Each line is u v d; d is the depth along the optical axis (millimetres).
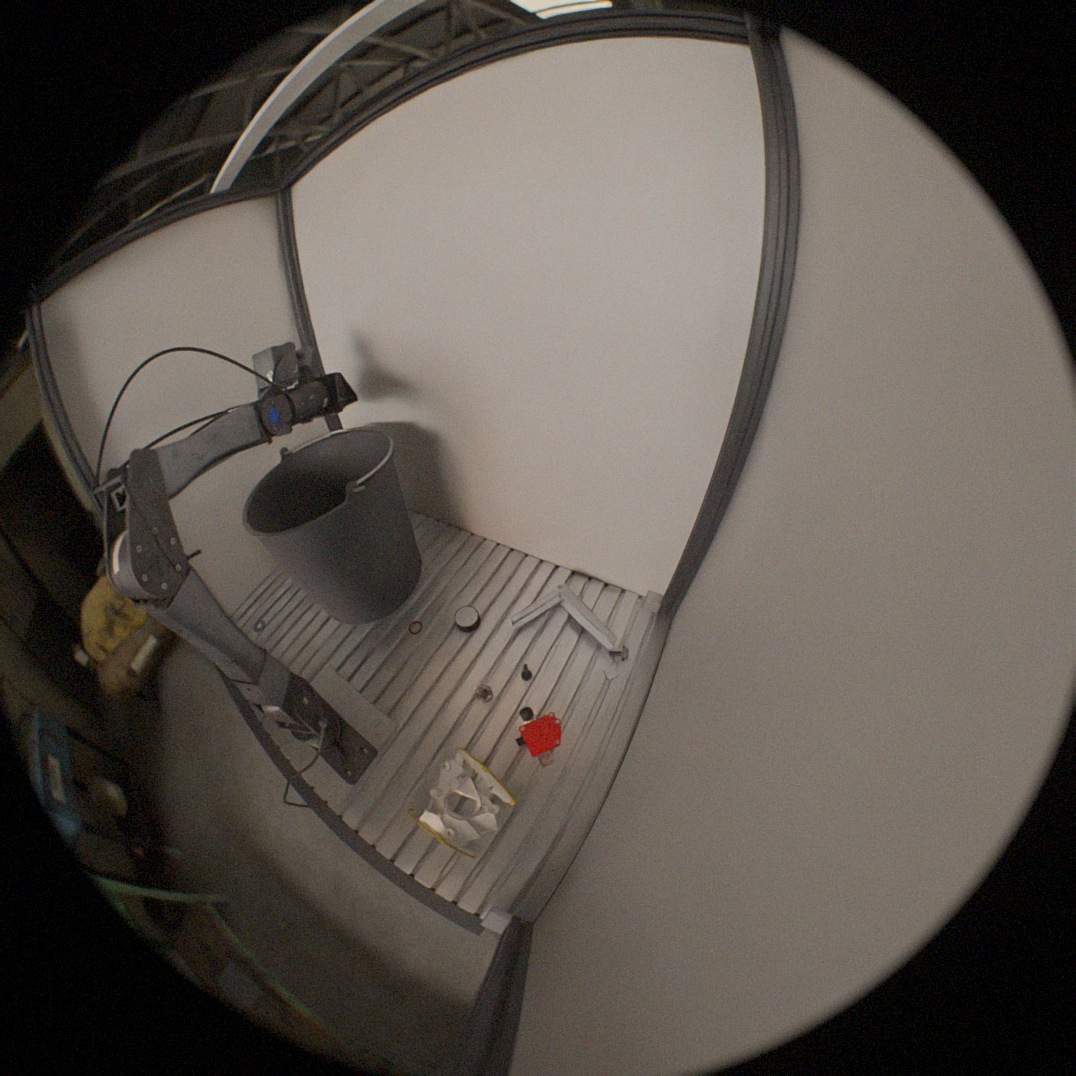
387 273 364
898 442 57
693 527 422
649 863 115
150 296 153
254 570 587
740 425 286
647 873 107
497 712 439
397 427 599
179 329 249
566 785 357
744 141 93
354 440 554
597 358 344
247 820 656
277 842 635
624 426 388
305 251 369
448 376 460
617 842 188
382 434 518
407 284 369
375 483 425
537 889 245
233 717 1019
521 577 624
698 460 366
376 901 563
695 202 171
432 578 631
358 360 521
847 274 74
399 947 414
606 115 124
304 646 507
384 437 511
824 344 117
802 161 68
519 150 184
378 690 456
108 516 103
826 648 80
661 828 135
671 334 284
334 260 371
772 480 201
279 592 594
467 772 360
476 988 303
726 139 100
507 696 457
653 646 506
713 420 324
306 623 541
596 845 237
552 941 124
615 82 83
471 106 137
